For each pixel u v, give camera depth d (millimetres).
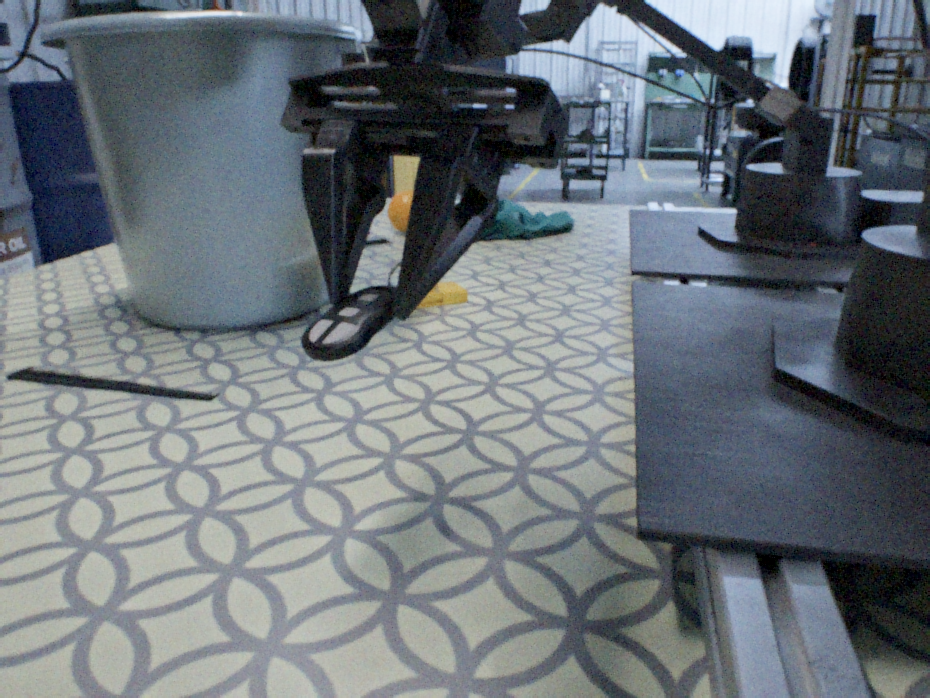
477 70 303
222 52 528
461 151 309
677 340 466
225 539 334
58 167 1899
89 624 277
